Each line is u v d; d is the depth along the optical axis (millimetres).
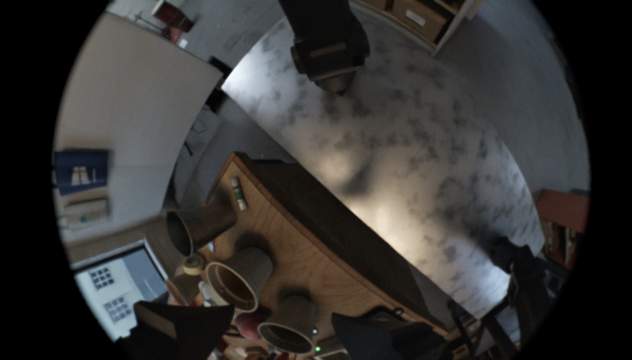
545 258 597
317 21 97
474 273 211
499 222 198
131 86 402
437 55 911
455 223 222
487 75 814
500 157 195
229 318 79
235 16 1255
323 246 228
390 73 233
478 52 806
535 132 699
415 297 287
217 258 278
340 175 259
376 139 245
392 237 247
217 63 1032
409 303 225
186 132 971
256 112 283
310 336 163
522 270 100
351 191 257
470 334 679
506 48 691
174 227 176
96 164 342
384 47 231
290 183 360
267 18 1174
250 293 206
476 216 212
